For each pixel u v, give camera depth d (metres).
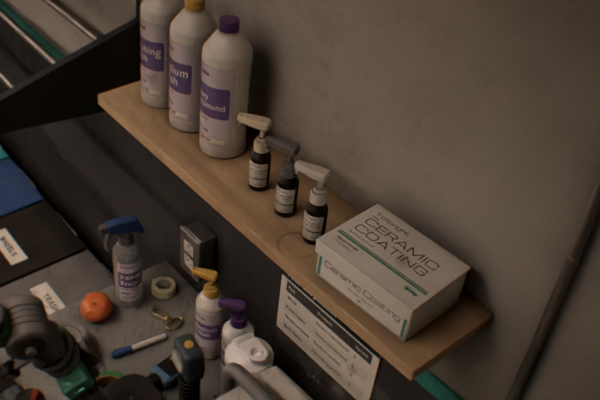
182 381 1.482
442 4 0.979
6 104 1.437
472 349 1.165
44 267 2.087
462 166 1.053
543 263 1.001
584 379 1.011
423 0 1.001
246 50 1.225
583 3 0.825
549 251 0.987
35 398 1.287
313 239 1.172
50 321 1.148
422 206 1.141
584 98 0.869
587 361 0.997
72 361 1.162
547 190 0.956
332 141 1.246
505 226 1.031
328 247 1.078
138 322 1.719
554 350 1.037
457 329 1.072
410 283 1.037
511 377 1.120
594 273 0.942
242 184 1.278
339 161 1.251
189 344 1.436
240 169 1.309
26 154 2.446
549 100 0.907
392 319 1.043
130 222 1.629
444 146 1.066
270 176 1.302
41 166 2.369
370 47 1.107
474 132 1.016
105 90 1.584
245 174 1.299
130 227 1.636
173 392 1.581
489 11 0.928
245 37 1.238
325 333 1.454
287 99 1.297
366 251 1.079
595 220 0.915
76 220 2.287
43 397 1.418
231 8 1.326
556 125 0.912
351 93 1.172
